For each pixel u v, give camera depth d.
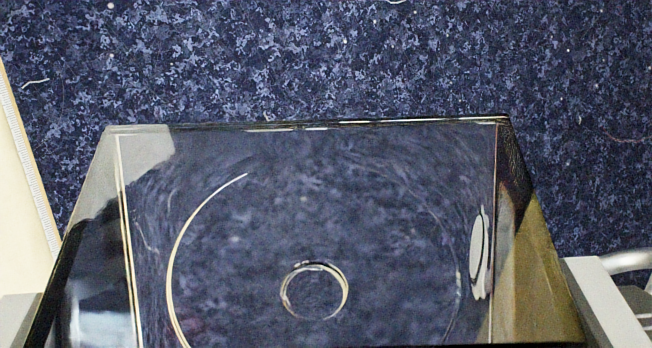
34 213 0.480
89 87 1.380
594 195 1.847
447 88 1.678
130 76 1.408
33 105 1.344
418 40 1.646
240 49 1.489
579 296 0.178
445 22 1.672
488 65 1.719
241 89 1.492
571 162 1.817
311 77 1.550
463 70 1.693
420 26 1.647
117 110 1.400
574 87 1.815
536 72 1.771
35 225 0.479
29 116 1.342
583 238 1.837
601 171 1.854
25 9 1.336
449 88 1.680
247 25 1.494
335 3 1.567
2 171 0.469
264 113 1.512
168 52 1.434
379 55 1.610
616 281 1.880
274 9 1.515
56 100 1.359
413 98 1.645
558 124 1.800
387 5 1.614
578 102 1.821
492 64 1.723
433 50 1.661
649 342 0.163
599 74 1.844
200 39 1.458
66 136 1.367
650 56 1.905
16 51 1.332
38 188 0.536
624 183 1.883
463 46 1.691
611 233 1.870
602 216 1.858
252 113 1.502
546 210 1.792
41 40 1.347
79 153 1.376
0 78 0.525
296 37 1.535
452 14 1.678
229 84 1.482
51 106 1.356
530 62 1.764
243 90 1.494
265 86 1.511
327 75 1.564
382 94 1.615
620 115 1.873
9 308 0.185
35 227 0.479
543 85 1.780
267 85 1.513
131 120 1.410
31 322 0.180
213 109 1.471
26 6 1.337
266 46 1.510
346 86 1.581
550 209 1.796
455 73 1.685
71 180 1.372
